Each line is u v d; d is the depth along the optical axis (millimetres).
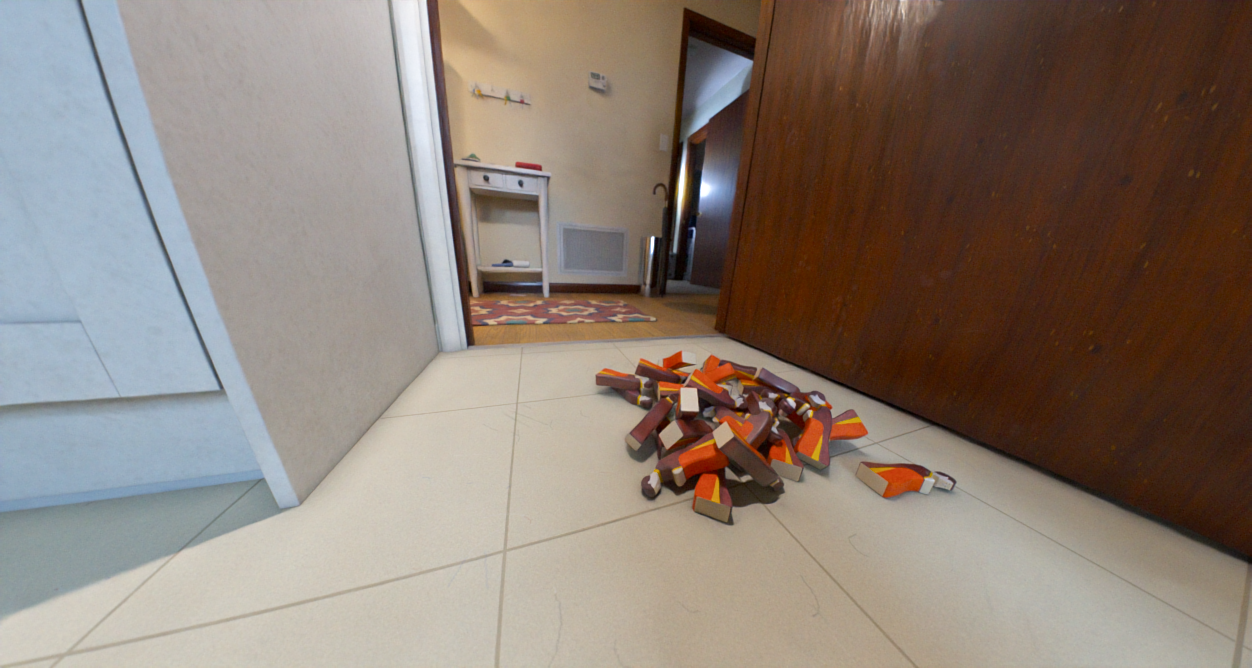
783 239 836
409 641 197
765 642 210
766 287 909
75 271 188
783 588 248
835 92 664
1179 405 304
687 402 391
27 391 195
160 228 199
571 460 395
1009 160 421
